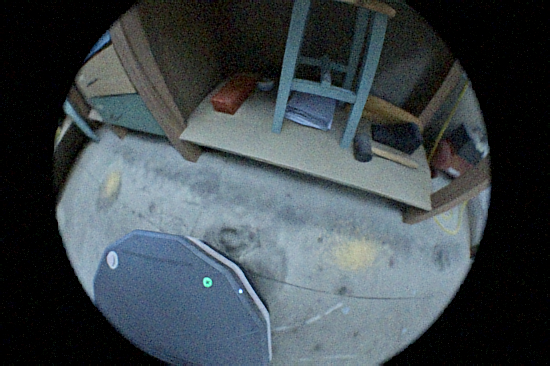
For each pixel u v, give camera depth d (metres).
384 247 0.527
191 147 0.646
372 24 0.206
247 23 0.556
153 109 0.423
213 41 0.571
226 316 0.239
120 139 0.813
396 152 0.528
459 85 0.355
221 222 0.585
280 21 0.520
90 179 0.658
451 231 0.519
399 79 0.545
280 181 0.672
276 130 0.538
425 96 0.511
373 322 0.379
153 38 0.304
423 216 0.461
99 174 0.677
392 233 0.553
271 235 0.565
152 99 0.379
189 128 0.570
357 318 0.398
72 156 0.721
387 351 0.284
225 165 0.708
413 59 0.427
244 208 0.614
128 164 0.712
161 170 0.693
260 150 0.516
